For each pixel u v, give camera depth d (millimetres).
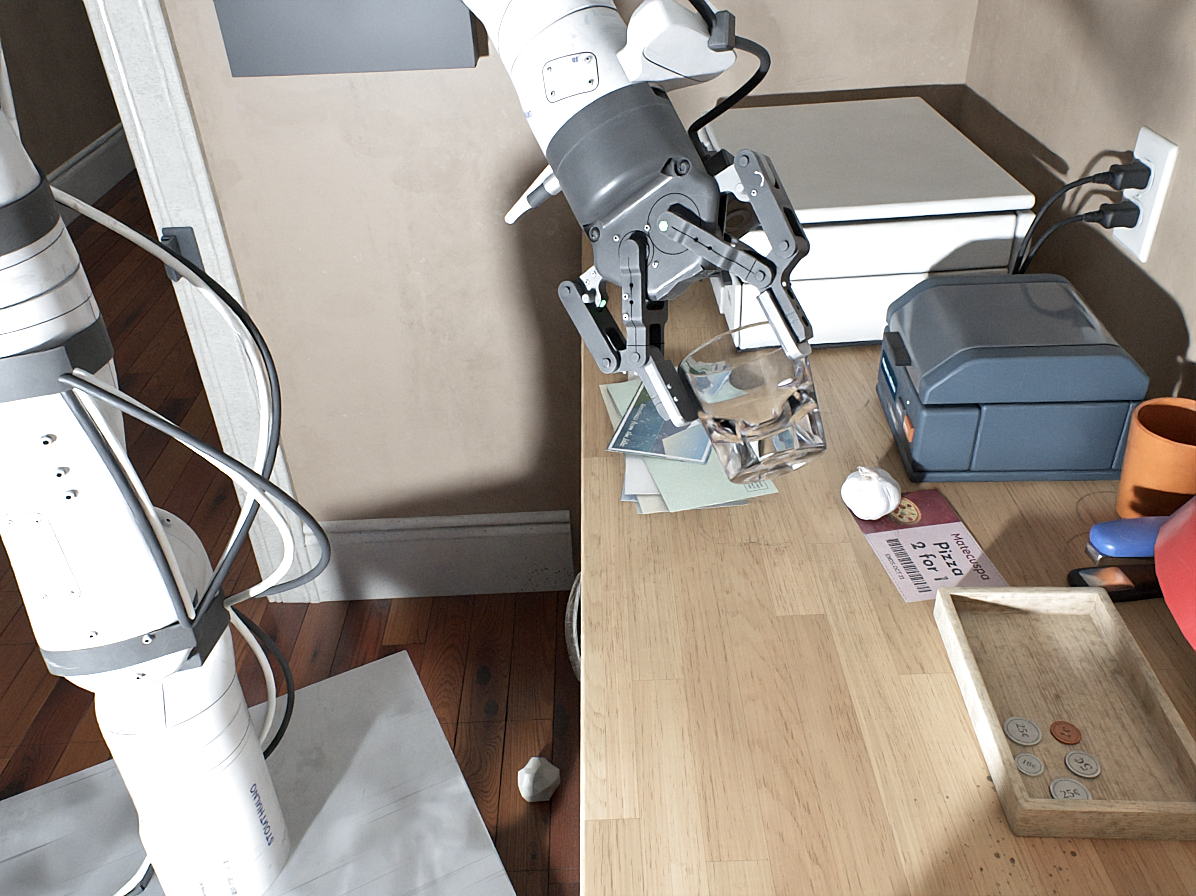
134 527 589
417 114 1489
